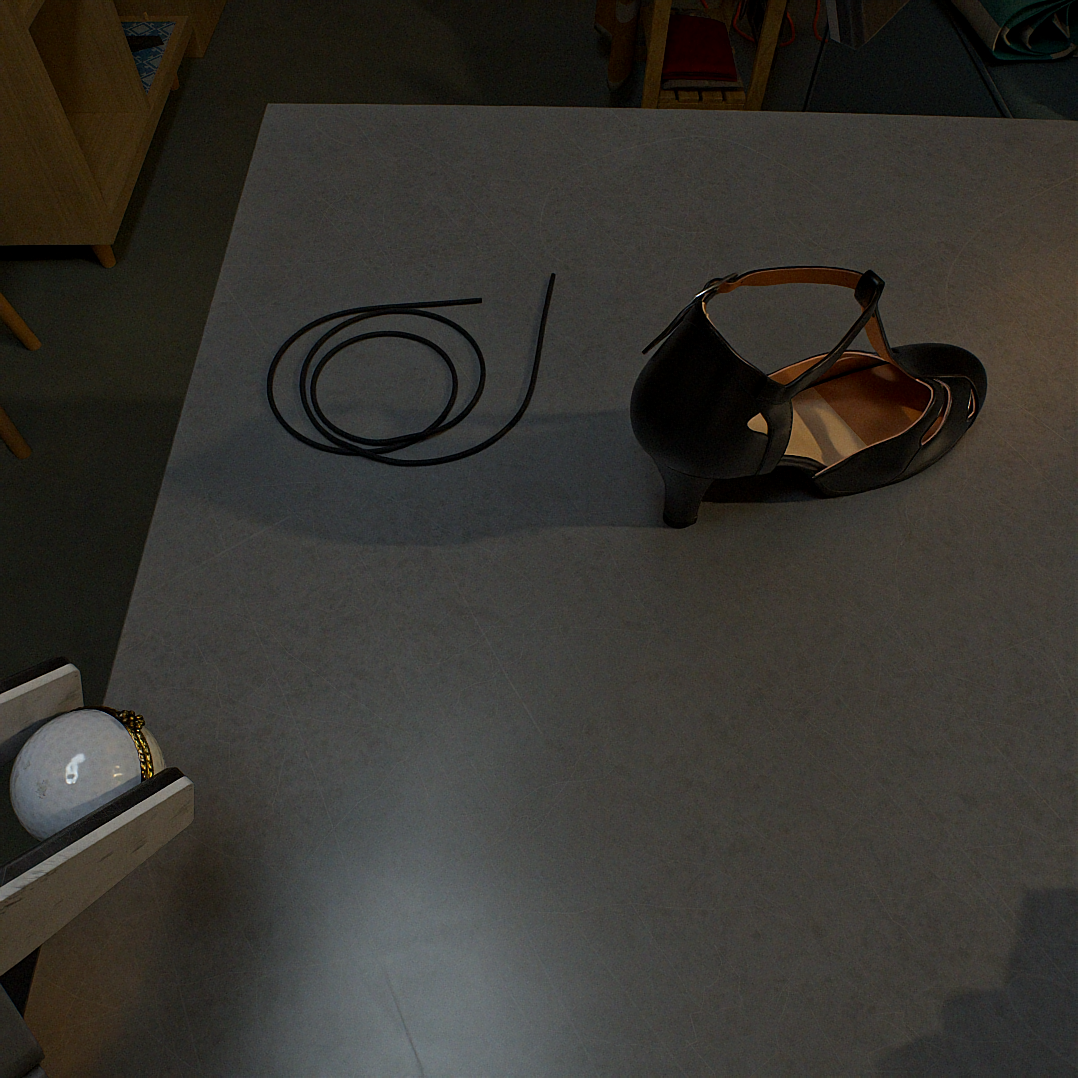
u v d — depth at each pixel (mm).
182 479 448
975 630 413
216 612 408
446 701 387
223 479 449
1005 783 373
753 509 447
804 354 506
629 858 353
